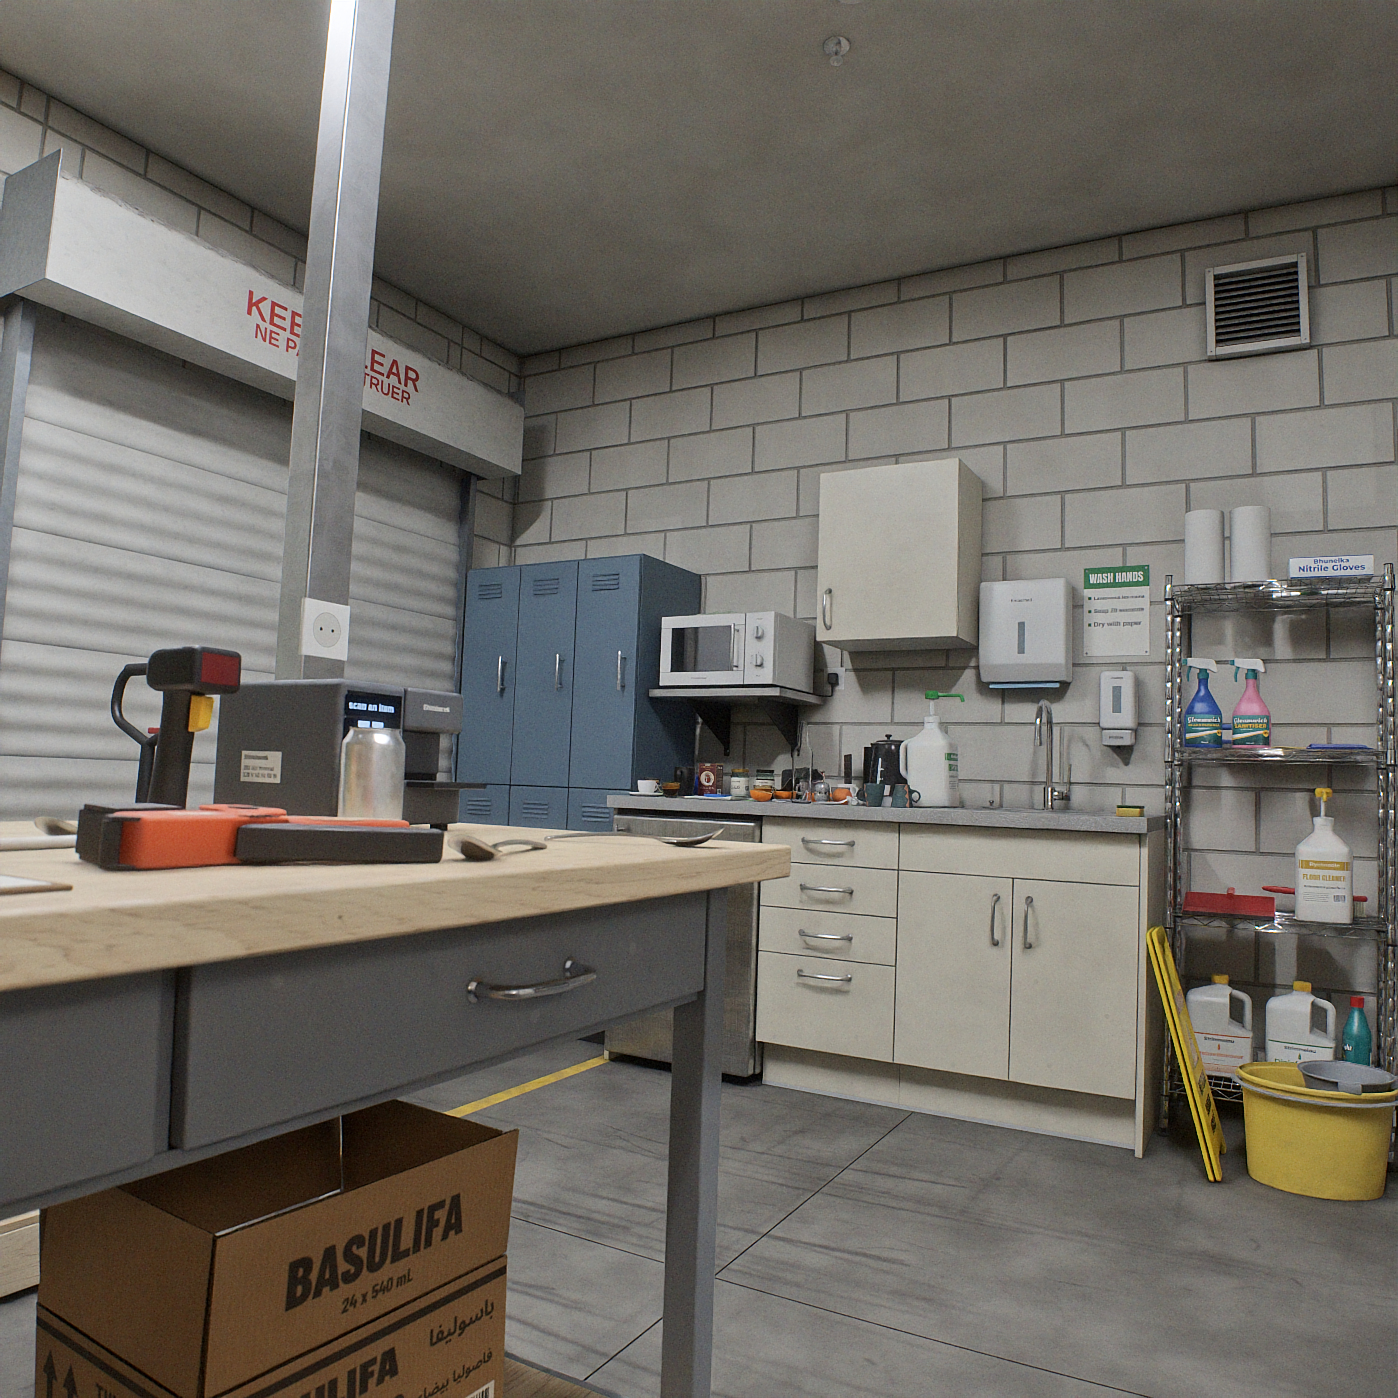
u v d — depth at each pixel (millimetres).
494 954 855
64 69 2798
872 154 3143
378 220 3619
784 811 3282
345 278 1528
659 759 3942
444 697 1273
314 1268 872
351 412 1540
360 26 1546
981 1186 2514
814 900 3250
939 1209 2368
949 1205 2393
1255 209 3322
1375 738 3044
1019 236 3582
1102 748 3430
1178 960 3224
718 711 4053
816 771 3725
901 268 3851
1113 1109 2834
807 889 3221
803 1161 2658
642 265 3903
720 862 1079
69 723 2940
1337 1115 2442
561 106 2959
